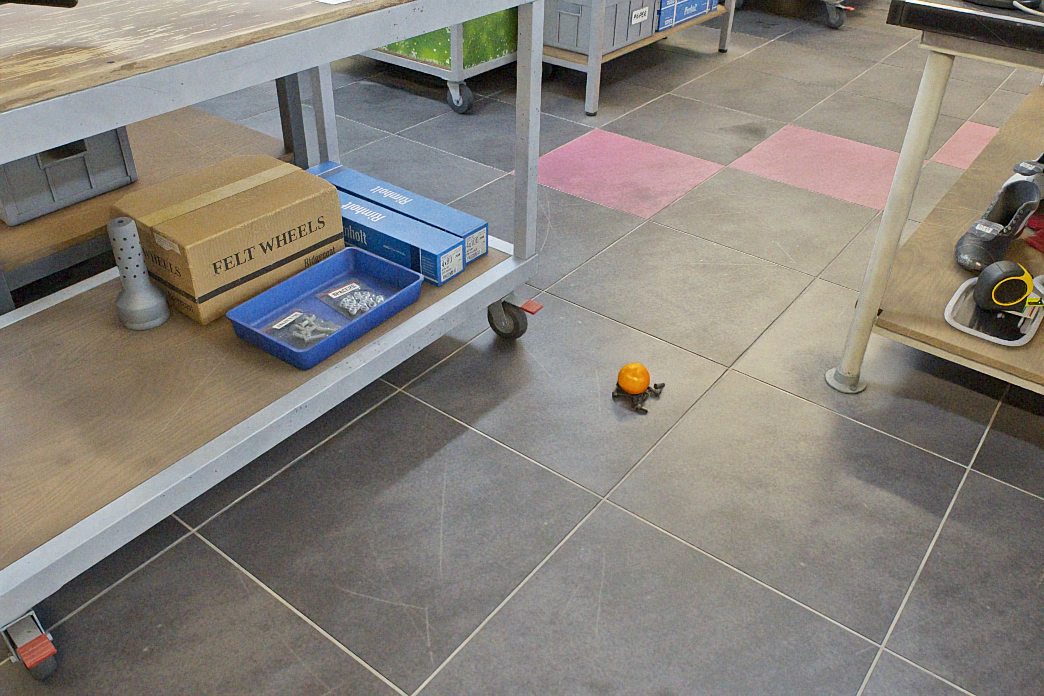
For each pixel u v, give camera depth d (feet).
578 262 7.265
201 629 4.194
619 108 10.387
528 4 5.030
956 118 10.422
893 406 5.757
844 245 7.630
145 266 5.114
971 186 7.315
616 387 5.864
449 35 9.590
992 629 4.289
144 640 4.132
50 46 3.348
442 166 8.843
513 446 5.349
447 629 4.232
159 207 5.330
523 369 6.009
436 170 8.758
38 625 3.867
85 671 3.983
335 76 11.151
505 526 4.801
